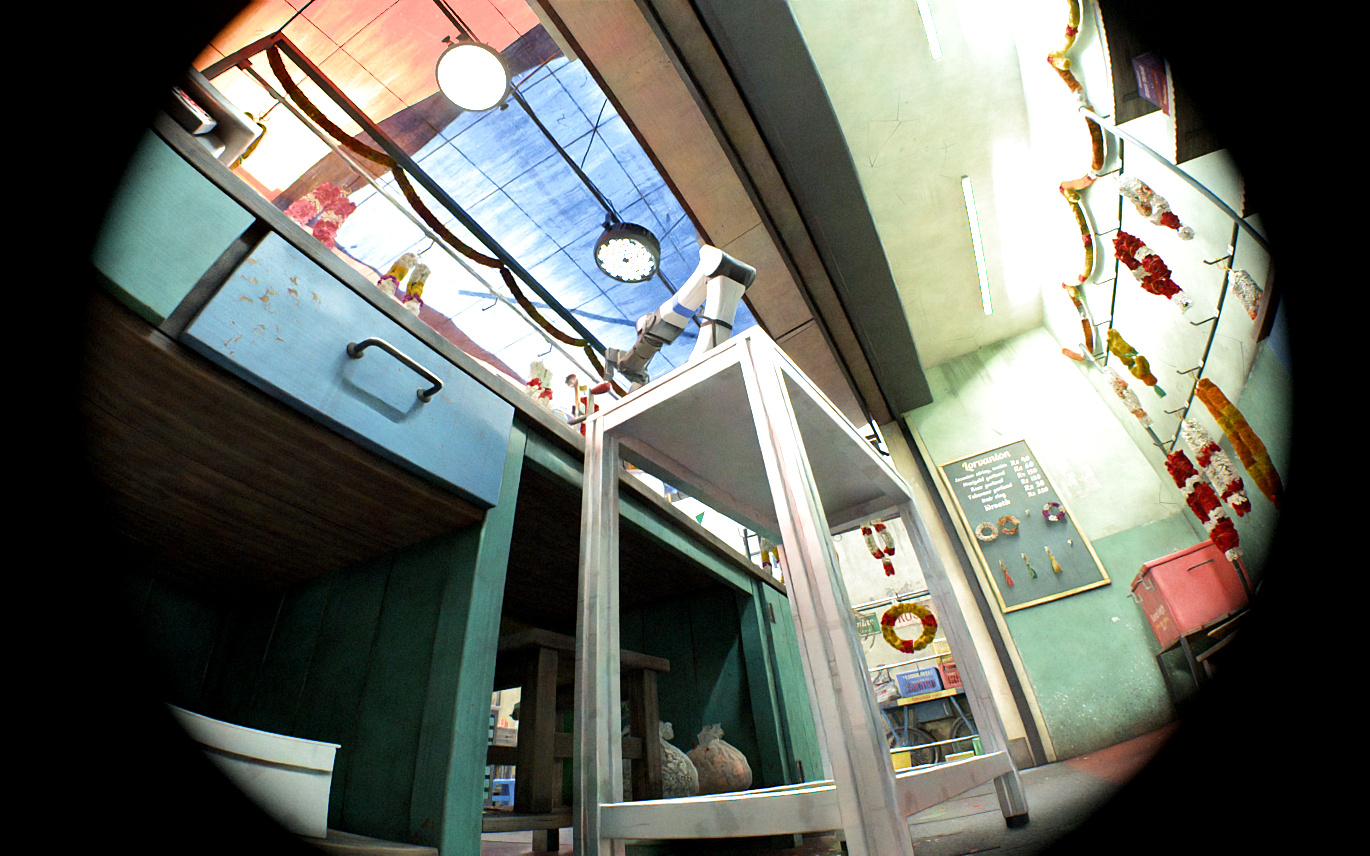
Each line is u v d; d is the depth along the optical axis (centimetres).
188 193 44.3
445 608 60.9
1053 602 266.5
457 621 58.7
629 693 91.4
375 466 56.1
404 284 279.8
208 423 47.9
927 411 373.9
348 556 73.8
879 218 289.2
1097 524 276.9
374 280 280.6
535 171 242.6
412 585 69.3
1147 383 202.1
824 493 116.8
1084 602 258.4
